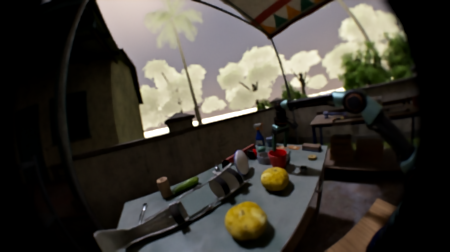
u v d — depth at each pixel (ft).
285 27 5.050
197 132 4.382
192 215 1.146
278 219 0.821
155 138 3.464
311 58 37.649
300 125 7.485
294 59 40.698
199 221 1.036
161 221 1.000
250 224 0.691
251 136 6.102
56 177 3.260
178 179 3.721
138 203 1.429
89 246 1.211
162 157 3.550
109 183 2.480
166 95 47.165
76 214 1.536
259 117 6.753
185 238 0.808
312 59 37.264
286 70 49.102
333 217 1.629
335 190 2.439
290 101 1.300
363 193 1.555
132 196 2.785
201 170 4.242
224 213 1.106
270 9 4.254
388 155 1.390
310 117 6.743
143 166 3.170
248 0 4.014
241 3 4.249
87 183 2.068
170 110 39.613
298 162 1.718
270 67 37.237
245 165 1.840
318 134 6.369
